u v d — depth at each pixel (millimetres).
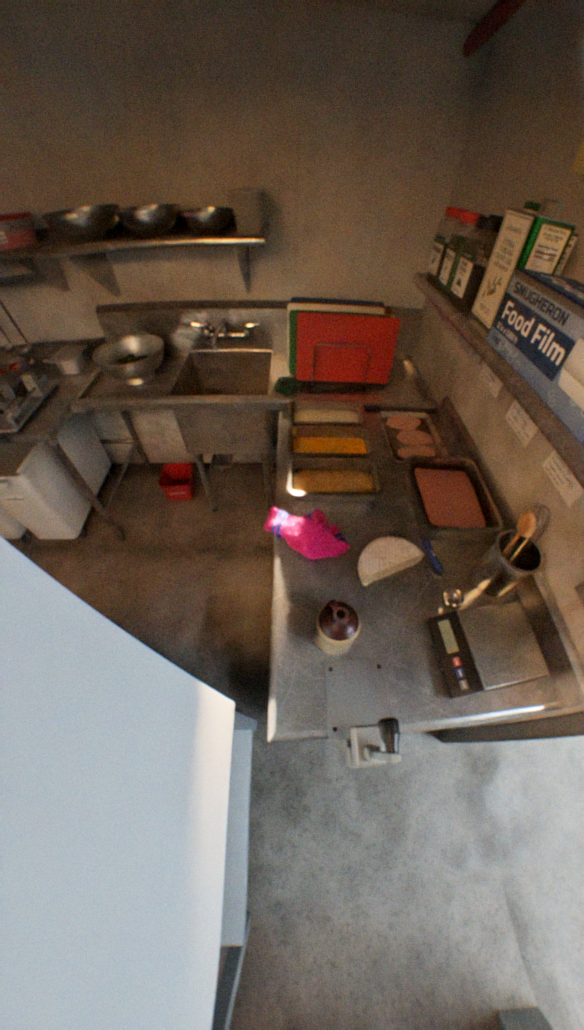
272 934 900
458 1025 803
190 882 362
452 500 995
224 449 1636
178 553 1901
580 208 603
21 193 1047
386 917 941
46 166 995
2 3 771
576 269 646
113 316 1472
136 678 280
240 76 866
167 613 1666
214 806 522
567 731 677
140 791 265
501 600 867
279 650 758
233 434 1561
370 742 579
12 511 1532
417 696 705
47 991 144
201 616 1670
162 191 1121
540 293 460
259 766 1264
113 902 197
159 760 315
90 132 938
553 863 1035
